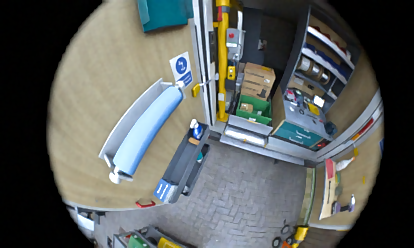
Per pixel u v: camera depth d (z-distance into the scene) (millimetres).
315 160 848
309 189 986
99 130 114
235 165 1424
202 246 673
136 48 134
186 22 202
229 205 1086
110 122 143
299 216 746
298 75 675
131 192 219
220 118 1184
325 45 267
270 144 994
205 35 379
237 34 404
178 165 526
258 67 1041
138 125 167
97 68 65
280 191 1108
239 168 1394
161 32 168
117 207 138
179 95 246
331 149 558
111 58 87
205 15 270
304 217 692
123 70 134
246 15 813
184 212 1019
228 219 959
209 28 358
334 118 614
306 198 906
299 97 889
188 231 832
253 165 1405
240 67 1451
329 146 601
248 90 1250
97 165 104
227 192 1199
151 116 187
